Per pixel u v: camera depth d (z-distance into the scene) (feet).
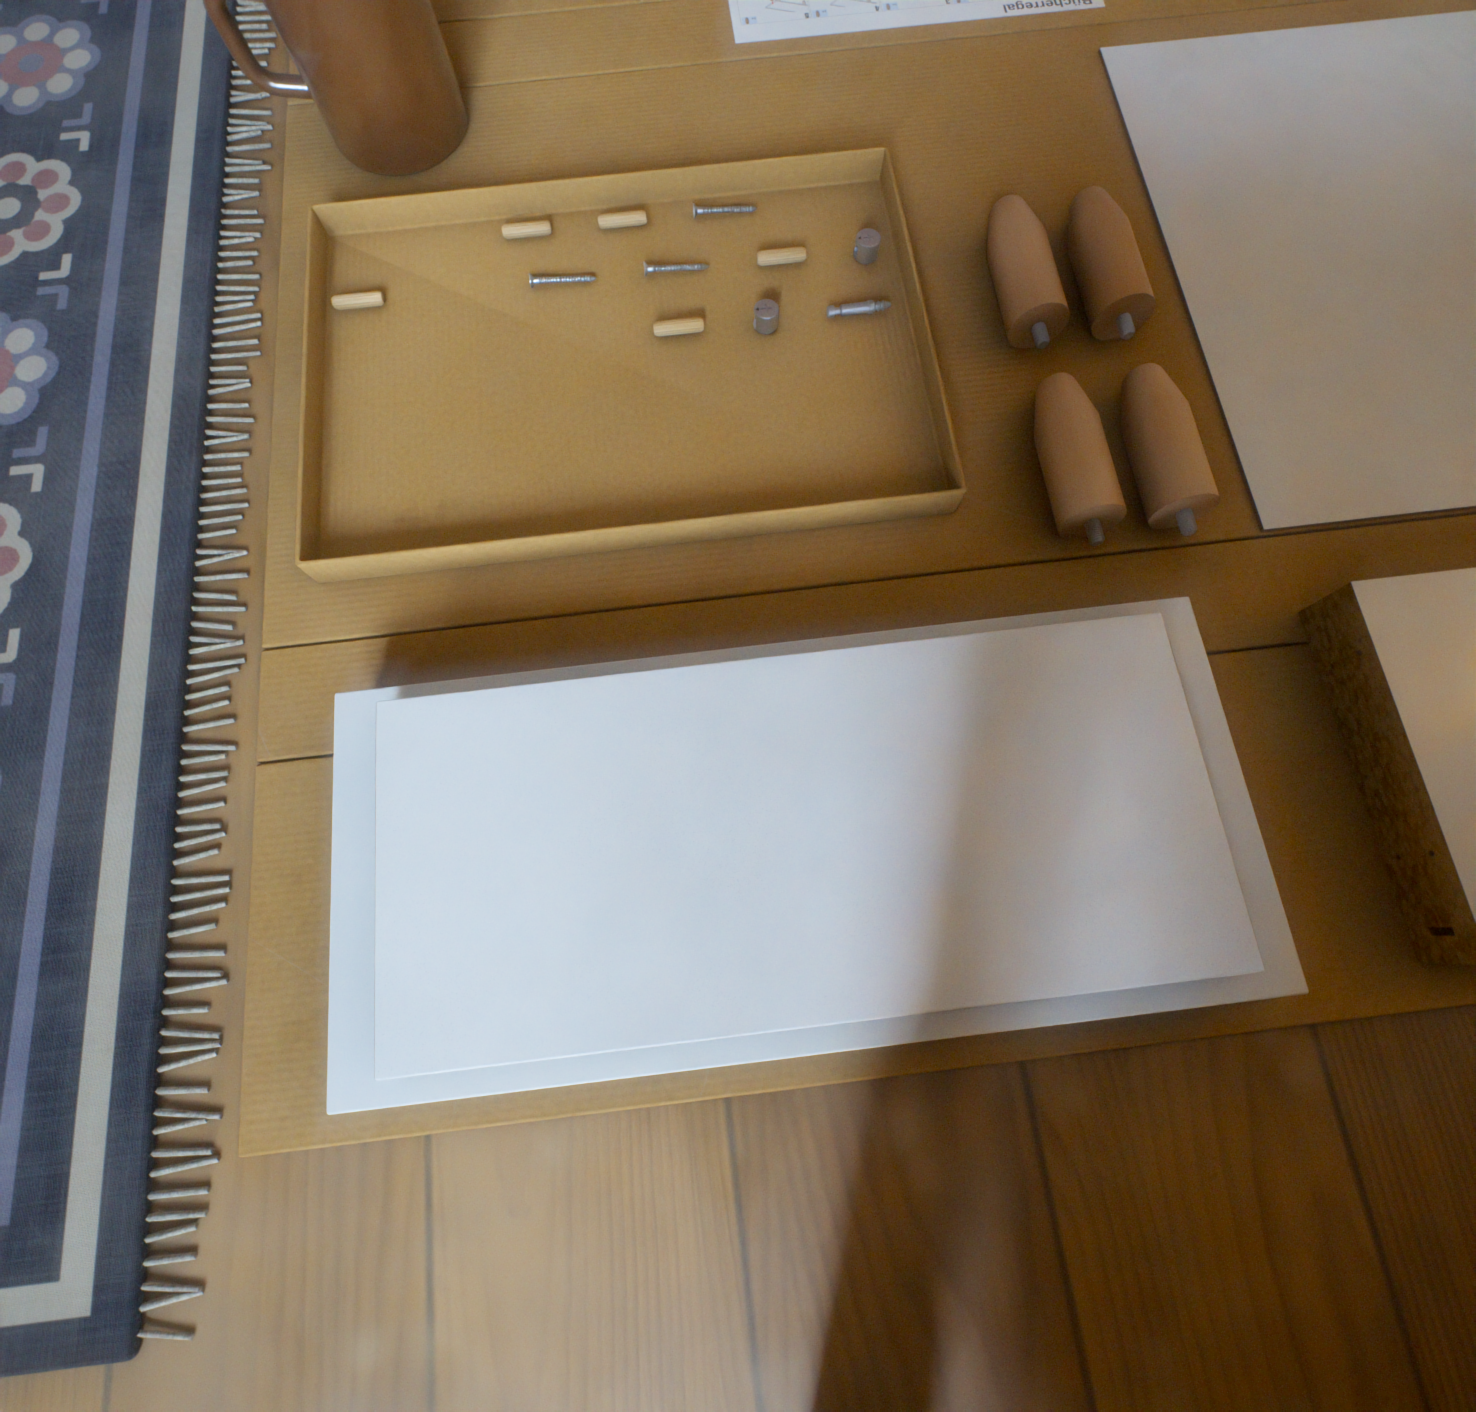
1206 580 1.330
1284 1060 1.144
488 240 1.537
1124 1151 1.114
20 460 1.422
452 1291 1.079
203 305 1.511
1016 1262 1.079
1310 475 1.372
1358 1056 1.144
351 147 1.543
